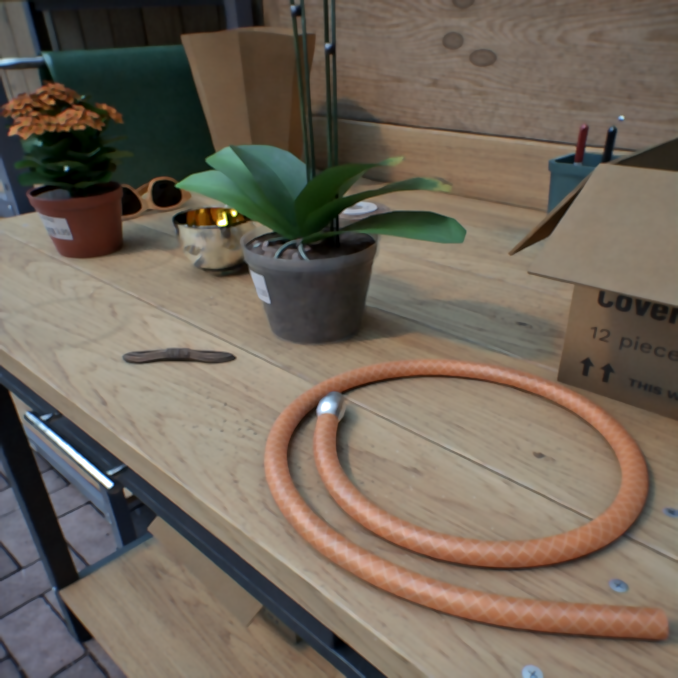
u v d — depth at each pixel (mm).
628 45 789
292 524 364
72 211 755
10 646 1286
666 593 327
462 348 564
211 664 1048
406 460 426
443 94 992
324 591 332
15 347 587
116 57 996
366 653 324
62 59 946
